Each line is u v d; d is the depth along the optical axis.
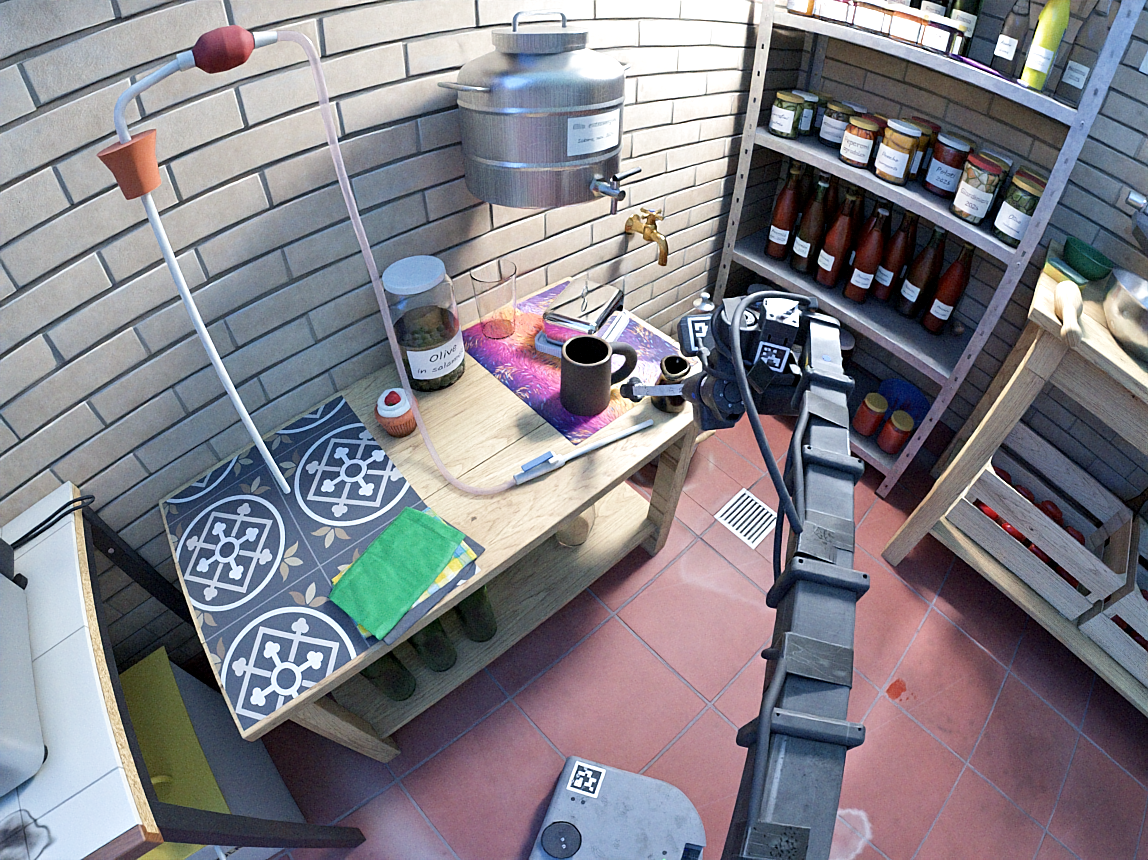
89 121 0.397
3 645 0.361
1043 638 1.121
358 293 0.849
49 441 0.553
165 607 0.874
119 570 0.750
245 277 0.683
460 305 1.030
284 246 0.706
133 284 0.555
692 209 1.363
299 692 0.566
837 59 1.187
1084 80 0.658
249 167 0.590
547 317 0.953
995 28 0.805
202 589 0.649
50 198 0.410
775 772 0.218
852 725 0.225
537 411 0.896
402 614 0.633
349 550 0.711
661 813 0.819
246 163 0.583
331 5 0.516
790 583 0.301
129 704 0.703
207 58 0.322
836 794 0.206
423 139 0.753
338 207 0.728
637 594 1.308
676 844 0.776
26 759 0.307
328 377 0.904
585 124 0.635
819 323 0.479
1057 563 1.009
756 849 0.189
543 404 0.908
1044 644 1.108
